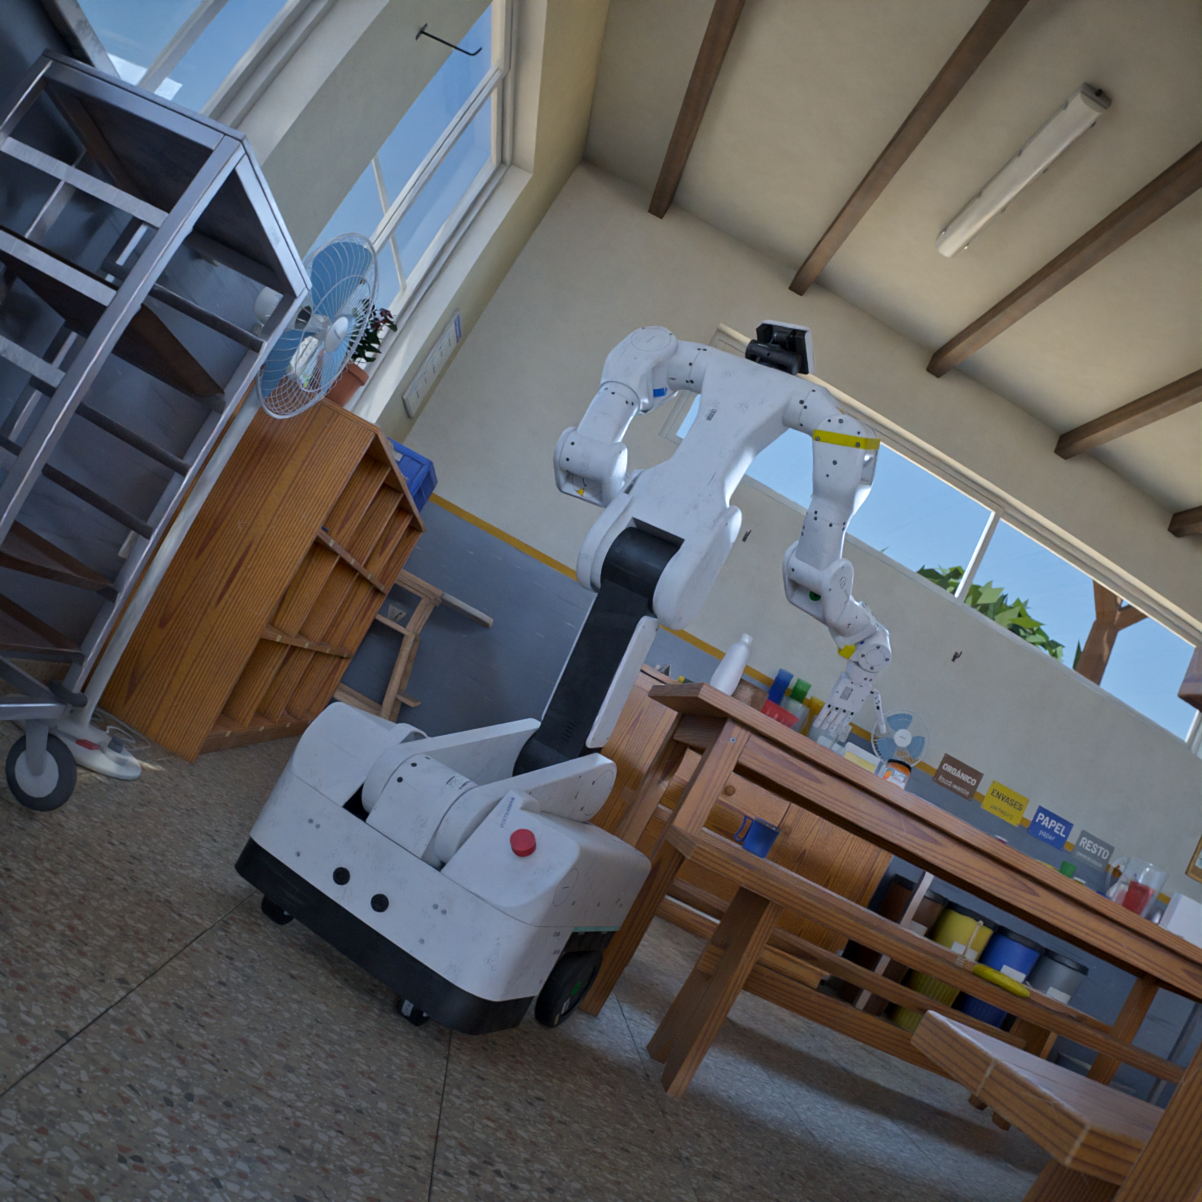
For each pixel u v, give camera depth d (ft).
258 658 9.171
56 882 4.037
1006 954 14.648
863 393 16.255
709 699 7.076
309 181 7.160
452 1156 3.645
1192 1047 15.869
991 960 14.758
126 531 7.379
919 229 13.406
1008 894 7.373
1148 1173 1.551
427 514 15.365
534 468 15.593
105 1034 3.068
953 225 12.581
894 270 14.745
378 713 13.345
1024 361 15.095
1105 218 10.941
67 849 4.485
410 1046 4.613
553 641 15.385
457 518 15.406
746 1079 7.157
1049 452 16.527
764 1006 10.784
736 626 15.687
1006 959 14.622
